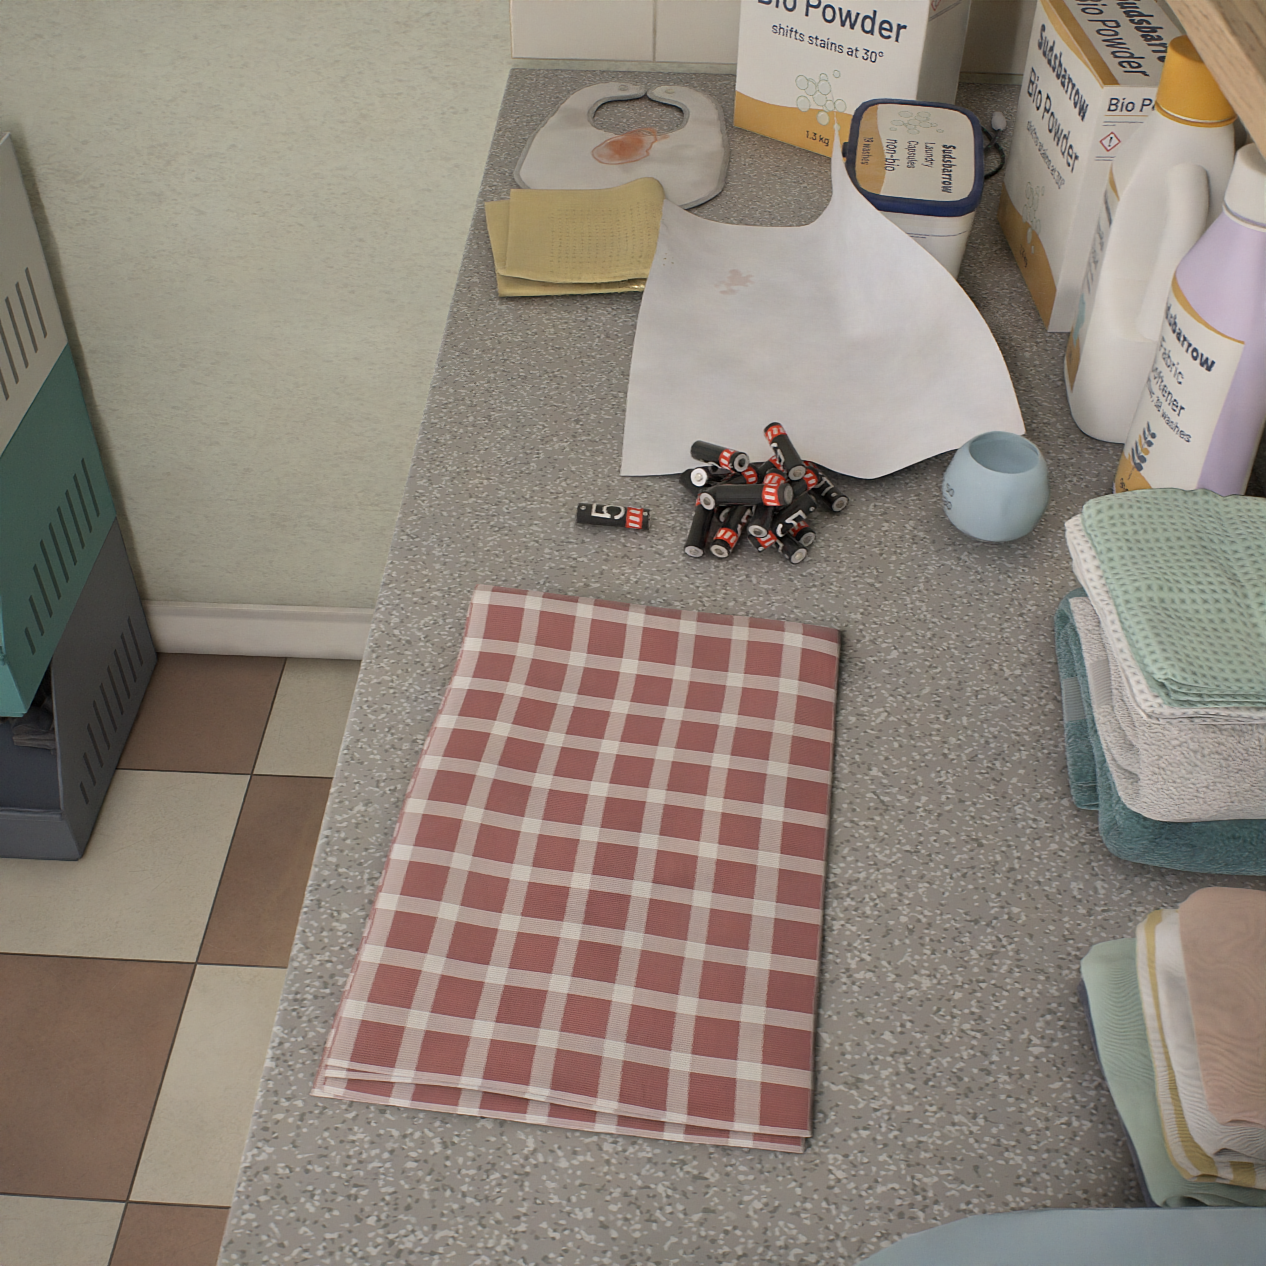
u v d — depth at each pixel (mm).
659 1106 674
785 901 762
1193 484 922
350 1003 712
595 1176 657
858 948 748
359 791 819
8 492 1635
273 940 1813
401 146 1633
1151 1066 660
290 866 1896
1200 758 733
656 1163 662
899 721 864
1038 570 964
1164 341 921
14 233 1623
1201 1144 590
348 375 1846
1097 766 811
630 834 793
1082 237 1119
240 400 1878
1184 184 946
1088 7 1146
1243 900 652
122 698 2017
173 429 1913
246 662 2166
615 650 888
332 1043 697
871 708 871
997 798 822
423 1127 673
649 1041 700
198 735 2060
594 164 1369
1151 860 768
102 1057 1691
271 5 1529
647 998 719
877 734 856
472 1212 644
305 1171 657
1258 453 1038
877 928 757
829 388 1112
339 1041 697
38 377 1704
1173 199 948
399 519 994
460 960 732
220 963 1788
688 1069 689
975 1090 690
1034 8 1498
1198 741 735
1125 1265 380
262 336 1811
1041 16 1174
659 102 1483
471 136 1622
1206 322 864
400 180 1662
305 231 1710
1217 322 857
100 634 1928
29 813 1819
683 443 1059
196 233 1717
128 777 2002
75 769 1859
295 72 1579
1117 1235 386
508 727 846
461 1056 692
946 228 1110
